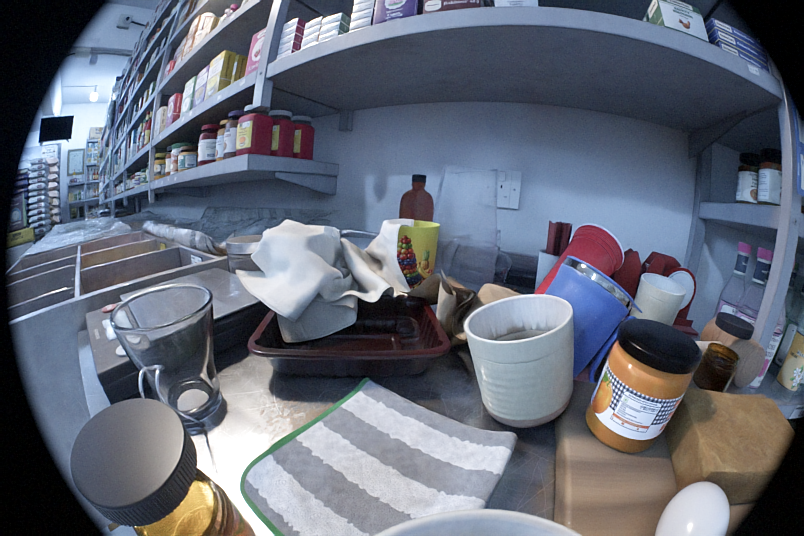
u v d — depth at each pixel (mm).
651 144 425
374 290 350
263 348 206
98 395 122
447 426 180
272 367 239
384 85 494
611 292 201
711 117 257
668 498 80
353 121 699
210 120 608
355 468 139
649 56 202
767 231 204
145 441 52
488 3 293
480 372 183
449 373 261
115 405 58
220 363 227
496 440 159
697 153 348
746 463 51
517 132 546
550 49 276
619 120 444
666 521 55
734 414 90
